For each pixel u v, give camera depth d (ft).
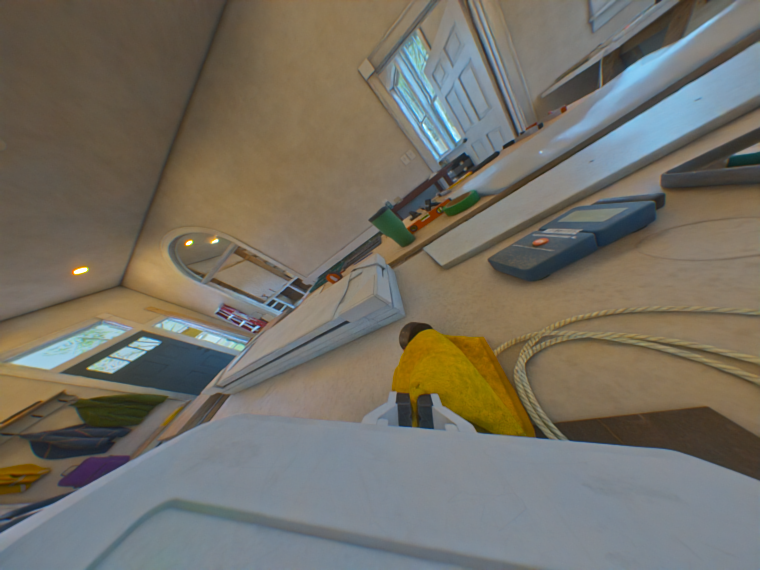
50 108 3.764
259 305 11.901
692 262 0.413
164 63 4.333
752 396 0.260
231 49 4.666
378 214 1.621
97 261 7.864
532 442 0.200
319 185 6.888
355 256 3.792
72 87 3.733
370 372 0.812
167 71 4.480
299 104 5.374
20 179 4.309
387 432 0.221
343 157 6.286
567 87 5.194
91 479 5.735
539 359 0.454
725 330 0.317
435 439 0.207
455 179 9.959
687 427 0.268
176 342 10.250
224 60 4.789
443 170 5.414
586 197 0.804
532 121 5.658
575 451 0.186
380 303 0.873
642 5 4.288
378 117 5.589
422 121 10.888
